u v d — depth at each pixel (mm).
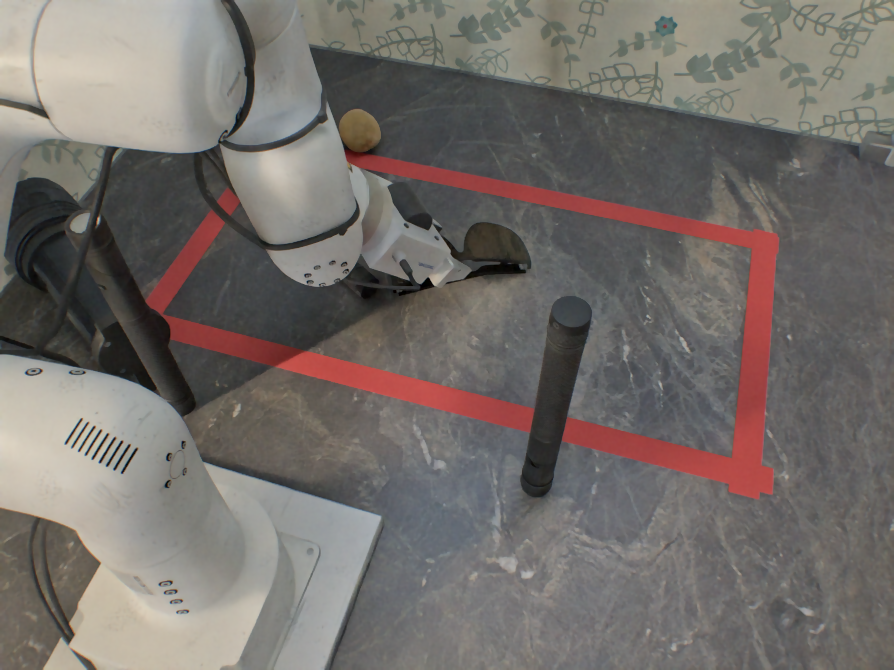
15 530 635
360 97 1001
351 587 590
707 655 571
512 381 725
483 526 636
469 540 628
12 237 681
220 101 374
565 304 468
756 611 590
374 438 688
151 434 370
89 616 504
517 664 568
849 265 814
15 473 357
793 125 943
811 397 711
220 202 879
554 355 486
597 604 595
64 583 607
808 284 797
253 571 522
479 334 759
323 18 1031
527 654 573
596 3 898
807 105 916
